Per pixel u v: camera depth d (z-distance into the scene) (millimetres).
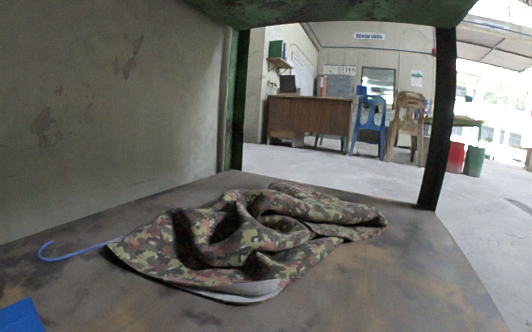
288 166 1799
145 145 458
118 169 403
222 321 168
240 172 712
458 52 5412
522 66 4102
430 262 248
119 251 220
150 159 478
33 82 219
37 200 253
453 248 275
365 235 328
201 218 278
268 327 165
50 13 205
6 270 142
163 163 516
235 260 235
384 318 166
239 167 737
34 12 182
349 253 286
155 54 427
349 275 238
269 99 3296
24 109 215
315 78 5803
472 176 1954
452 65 379
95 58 307
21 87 203
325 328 163
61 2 214
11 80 185
